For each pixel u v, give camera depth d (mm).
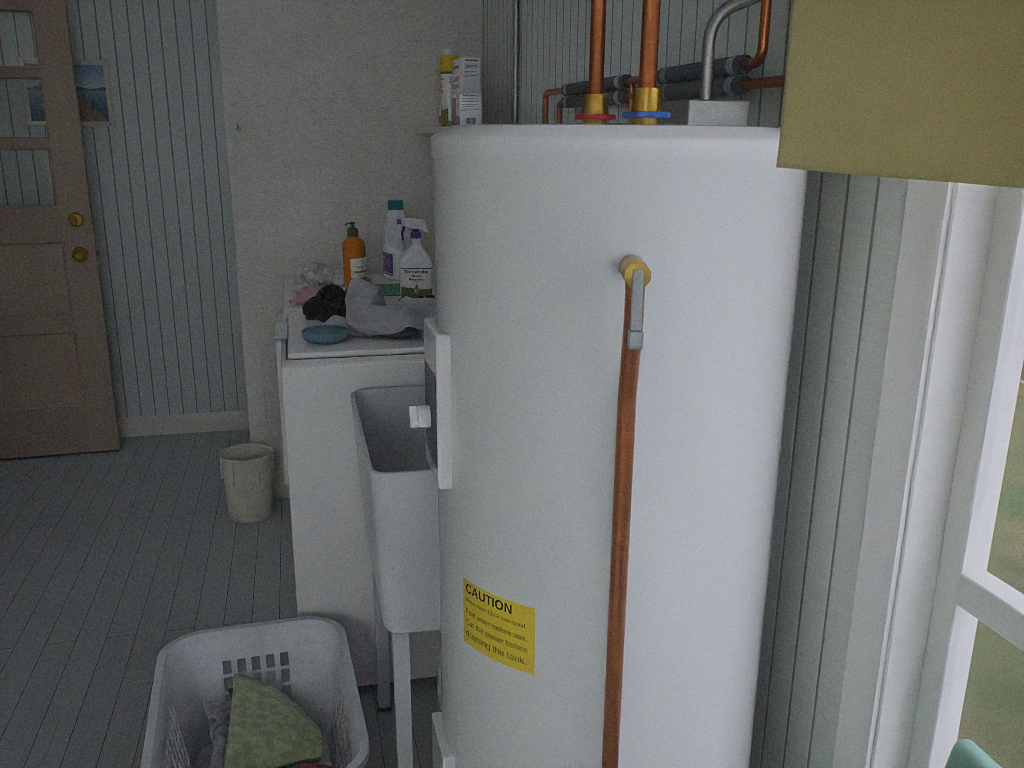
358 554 2268
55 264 3894
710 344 1060
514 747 1245
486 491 1171
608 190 996
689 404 1074
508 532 1161
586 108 1289
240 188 3300
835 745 1287
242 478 3369
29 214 3803
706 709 1223
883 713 1207
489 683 1248
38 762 2128
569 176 1001
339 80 3276
